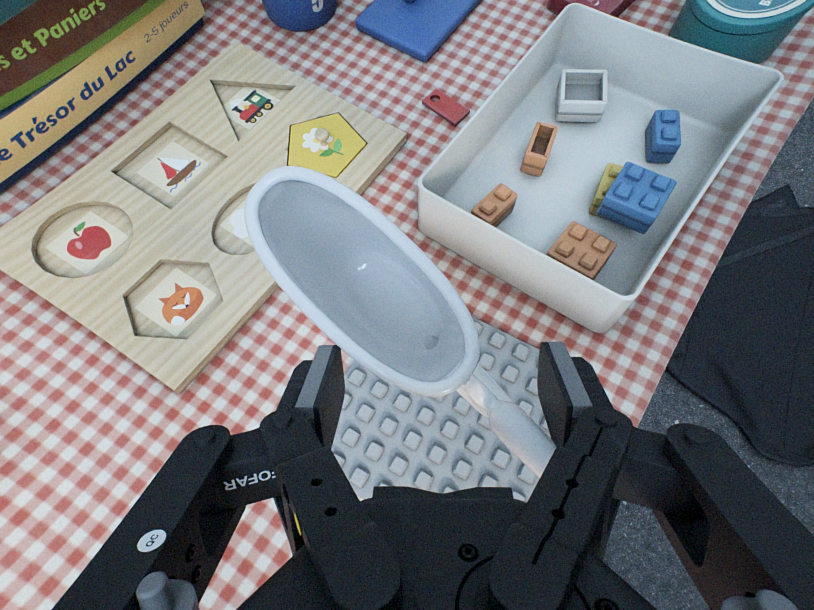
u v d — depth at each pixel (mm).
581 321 413
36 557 364
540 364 178
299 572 102
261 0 593
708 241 453
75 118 501
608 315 386
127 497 376
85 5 465
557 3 564
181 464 129
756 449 1097
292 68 551
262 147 493
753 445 1099
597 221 460
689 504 130
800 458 1088
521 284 424
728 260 1280
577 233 421
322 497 110
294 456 129
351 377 399
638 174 410
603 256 417
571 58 525
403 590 97
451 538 107
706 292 1245
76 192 473
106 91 514
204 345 410
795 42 539
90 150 508
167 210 464
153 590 100
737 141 416
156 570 107
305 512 107
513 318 426
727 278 1260
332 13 577
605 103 477
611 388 401
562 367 159
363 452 380
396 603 90
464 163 473
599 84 504
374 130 499
